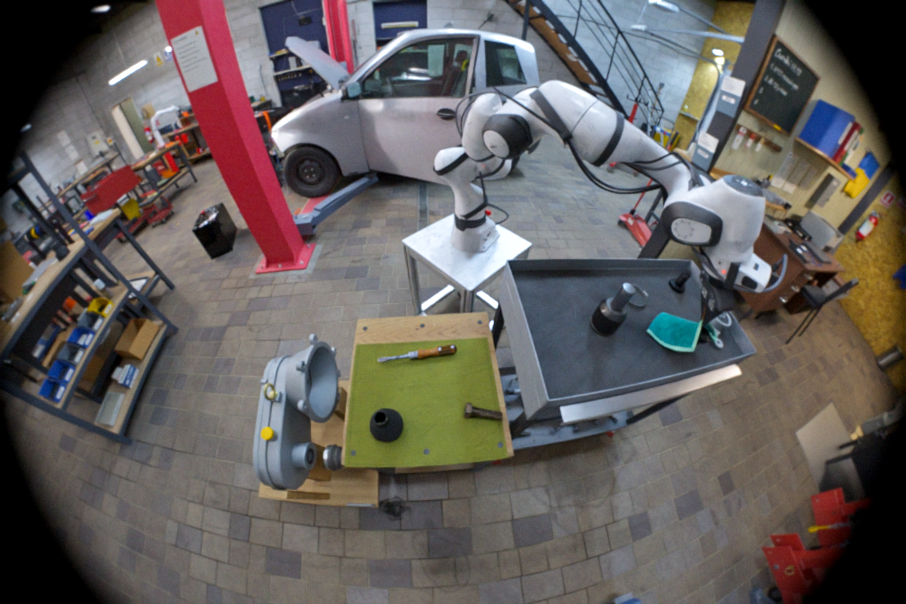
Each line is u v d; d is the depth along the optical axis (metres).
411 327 0.803
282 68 3.491
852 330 1.498
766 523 0.688
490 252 1.030
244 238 2.131
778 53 0.532
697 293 0.681
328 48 3.408
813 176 1.047
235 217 2.398
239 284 1.745
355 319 1.569
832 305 1.779
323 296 1.681
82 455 0.742
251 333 1.471
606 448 1.098
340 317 1.577
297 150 2.102
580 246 2.084
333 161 2.309
